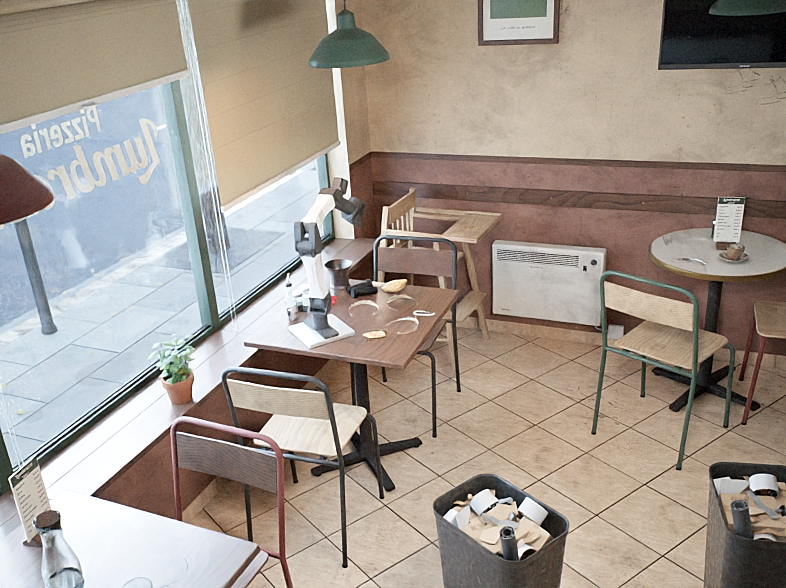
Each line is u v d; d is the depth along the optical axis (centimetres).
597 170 418.7
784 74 366.4
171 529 230.1
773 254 366.6
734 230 373.8
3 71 241.3
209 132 333.9
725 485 266.4
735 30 360.9
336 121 432.8
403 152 461.7
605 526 324.8
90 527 234.1
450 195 458.2
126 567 217.8
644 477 350.3
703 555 306.6
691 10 365.0
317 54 293.7
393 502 348.8
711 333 365.9
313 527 338.7
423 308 346.6
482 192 449.1
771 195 388.6
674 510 330.1
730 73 375.3
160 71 302.6
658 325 376.9
